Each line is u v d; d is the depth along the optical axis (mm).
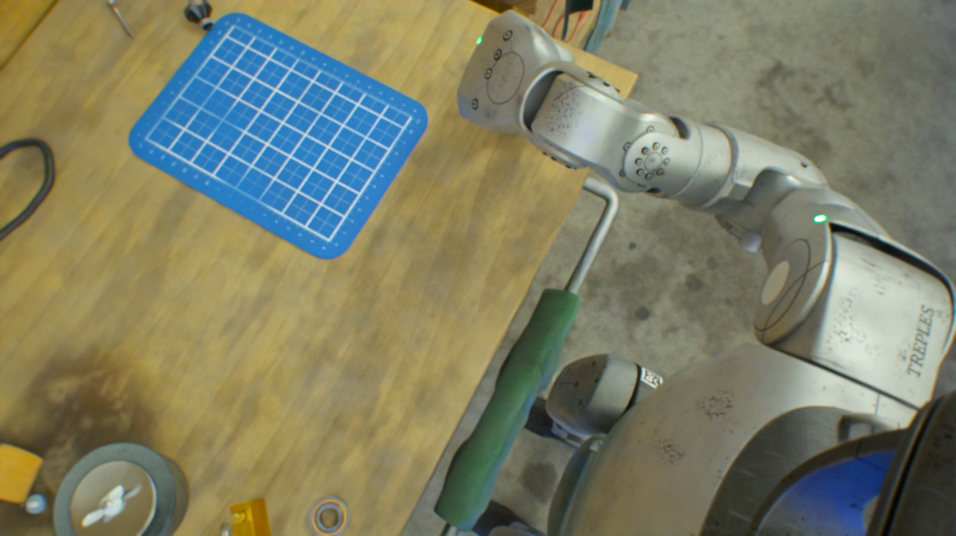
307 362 538
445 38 624
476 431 578
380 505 507
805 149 1557
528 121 453
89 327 547
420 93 608
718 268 1476
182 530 503
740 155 449
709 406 313
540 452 1366
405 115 599
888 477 127
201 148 590
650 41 1641
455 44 622
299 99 604
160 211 576
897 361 295
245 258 563
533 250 565
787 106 1589
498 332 545
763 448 281
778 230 398
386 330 546
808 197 406
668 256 1484
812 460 207
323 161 586
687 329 1438
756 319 353
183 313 550
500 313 549
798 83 1607
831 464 198
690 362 1418
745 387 305
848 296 306
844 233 370
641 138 417
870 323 300
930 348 300
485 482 550
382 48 621
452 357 539
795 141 1563
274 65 614
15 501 503
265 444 520
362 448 519
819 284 311
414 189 581
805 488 209
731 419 299
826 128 1573
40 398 531
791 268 333
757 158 455
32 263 563
